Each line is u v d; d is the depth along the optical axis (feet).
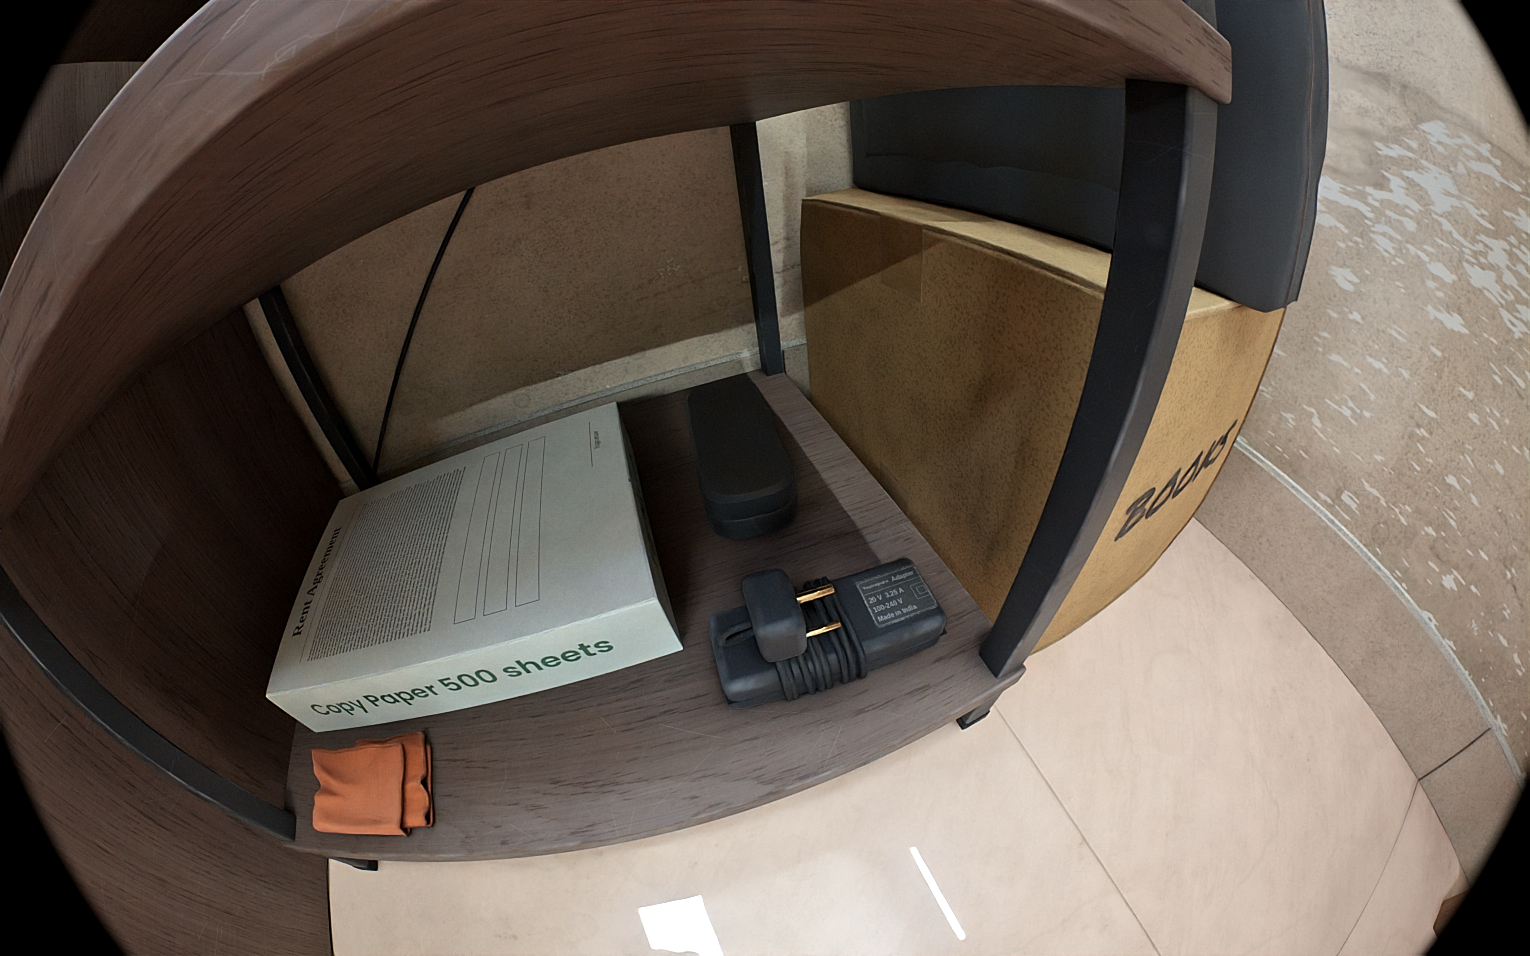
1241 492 0.967
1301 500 0.747
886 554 0.942
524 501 0.926
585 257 1.271
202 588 0.503
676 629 0.819
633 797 0.585
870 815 0.737
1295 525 0.772
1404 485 0.401
